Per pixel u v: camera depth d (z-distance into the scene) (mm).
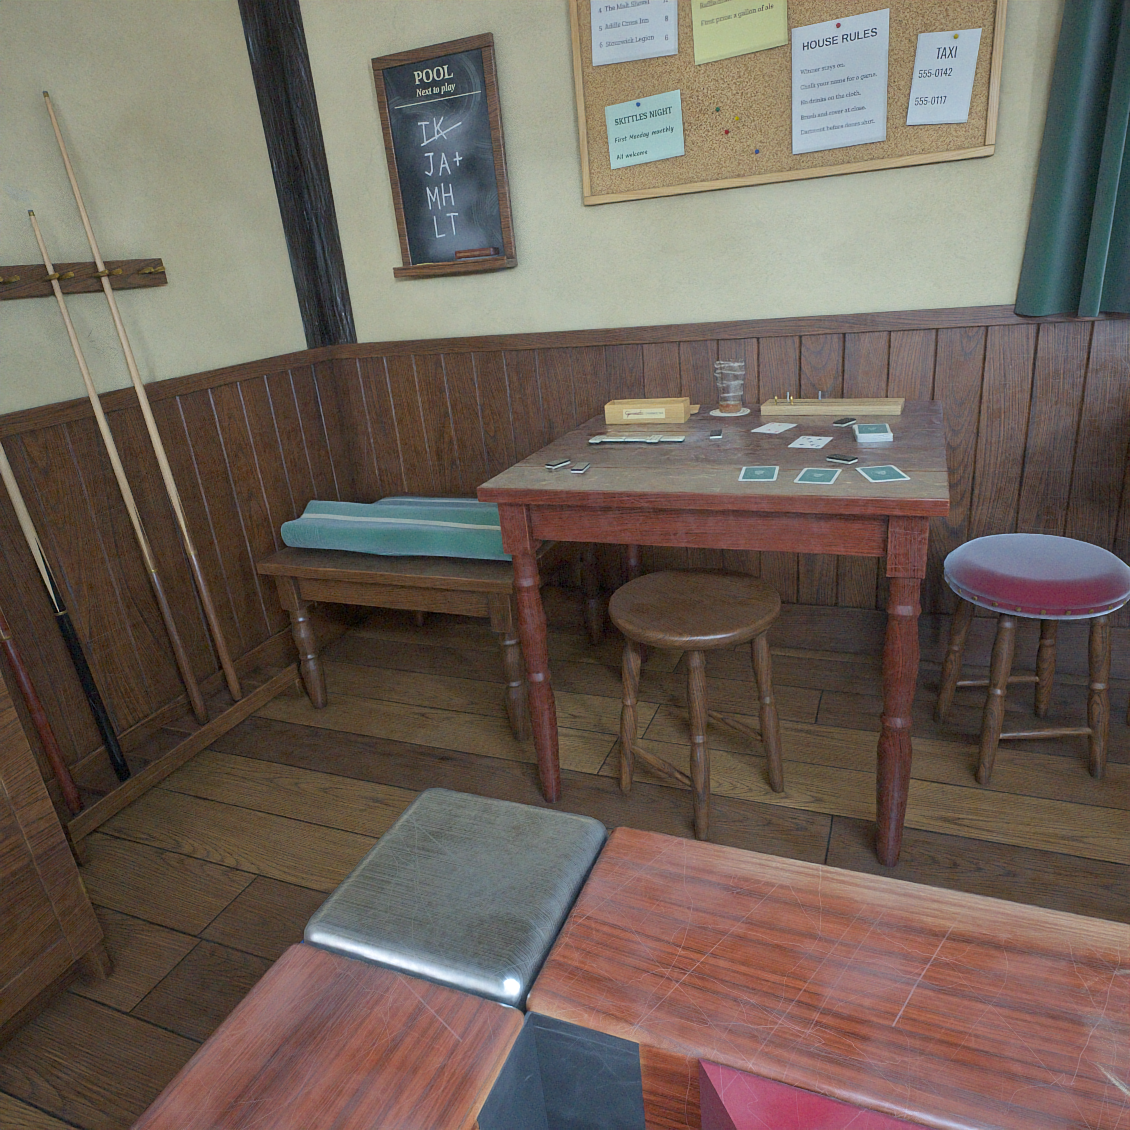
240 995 1362
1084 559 1592
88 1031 1323
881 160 1792
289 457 2420
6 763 1219
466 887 379
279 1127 282
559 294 2208
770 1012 306
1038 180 1687
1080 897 1391
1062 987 305
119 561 1916
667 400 1912
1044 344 1821
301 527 2076
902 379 1959
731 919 350
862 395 2007
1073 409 1845
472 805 435
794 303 1988
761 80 1830
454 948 345
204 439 2126
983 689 2025
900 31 1701
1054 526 1950
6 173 1631
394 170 2225
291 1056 308
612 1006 315
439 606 1949
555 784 1744
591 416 2304
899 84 1735
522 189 2141
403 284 2378
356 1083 295
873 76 1745
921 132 1752
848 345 1978
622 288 2136
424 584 1885
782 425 1732
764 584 1625
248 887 1605
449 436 2510
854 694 2059
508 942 346
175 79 1982
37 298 1703
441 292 2340
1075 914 336
